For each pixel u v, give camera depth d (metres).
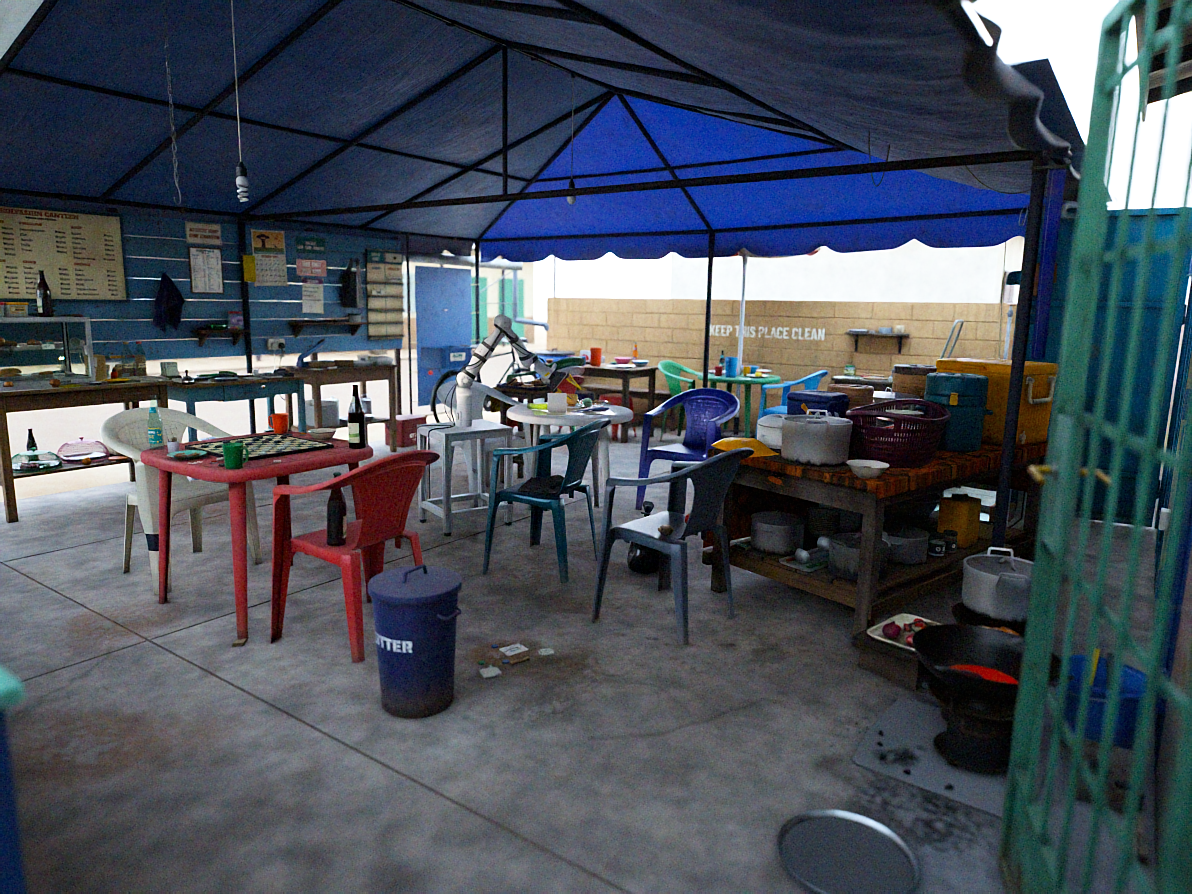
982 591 2.794
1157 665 1.133
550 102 5.371
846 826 2.115
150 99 4.298
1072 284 1.697
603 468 4.877
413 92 4.859
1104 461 5.194
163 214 5.831
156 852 1.972
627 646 3.208
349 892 1.851
